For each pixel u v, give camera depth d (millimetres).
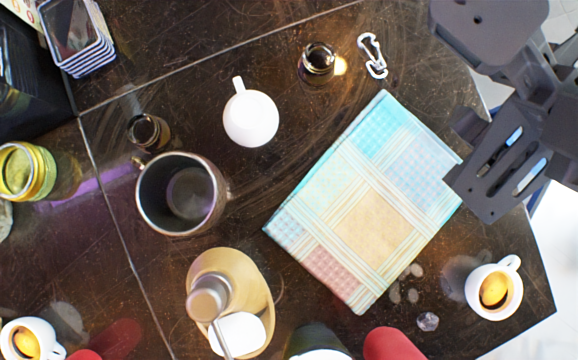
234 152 509
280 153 510
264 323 455
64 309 495
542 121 195
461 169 229
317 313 500
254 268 441
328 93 515
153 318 497
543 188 597
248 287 416
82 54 445
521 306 503
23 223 501
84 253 500
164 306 498
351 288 490
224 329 381
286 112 513
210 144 510
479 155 225
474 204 236
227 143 510
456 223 508
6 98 391
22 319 446
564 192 585
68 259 499
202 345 496
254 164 509
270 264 503
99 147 507
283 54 517
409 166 498
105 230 502
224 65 515
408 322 501
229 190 507
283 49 517
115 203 504
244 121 456
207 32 517
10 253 498
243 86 472
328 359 371
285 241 489
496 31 168
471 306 468
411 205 496
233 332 378
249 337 381
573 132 162
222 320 392
